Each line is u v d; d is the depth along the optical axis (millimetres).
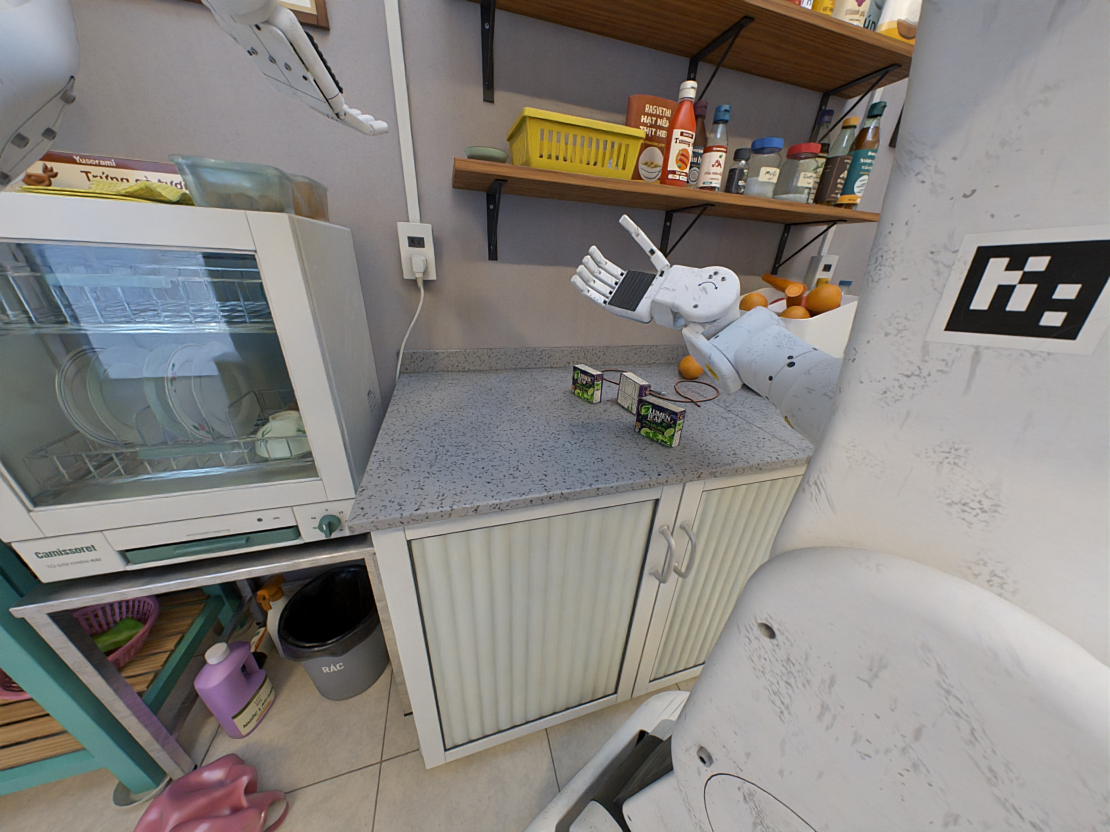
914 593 107
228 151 675
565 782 809
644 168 824
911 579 109
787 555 142
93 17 568
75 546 532
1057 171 99
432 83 719
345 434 603
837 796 138
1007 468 117
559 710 819
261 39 336
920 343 129
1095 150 94
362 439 702
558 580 622
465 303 917
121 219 401
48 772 663
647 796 352
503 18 710
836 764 135
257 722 869
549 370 1017
